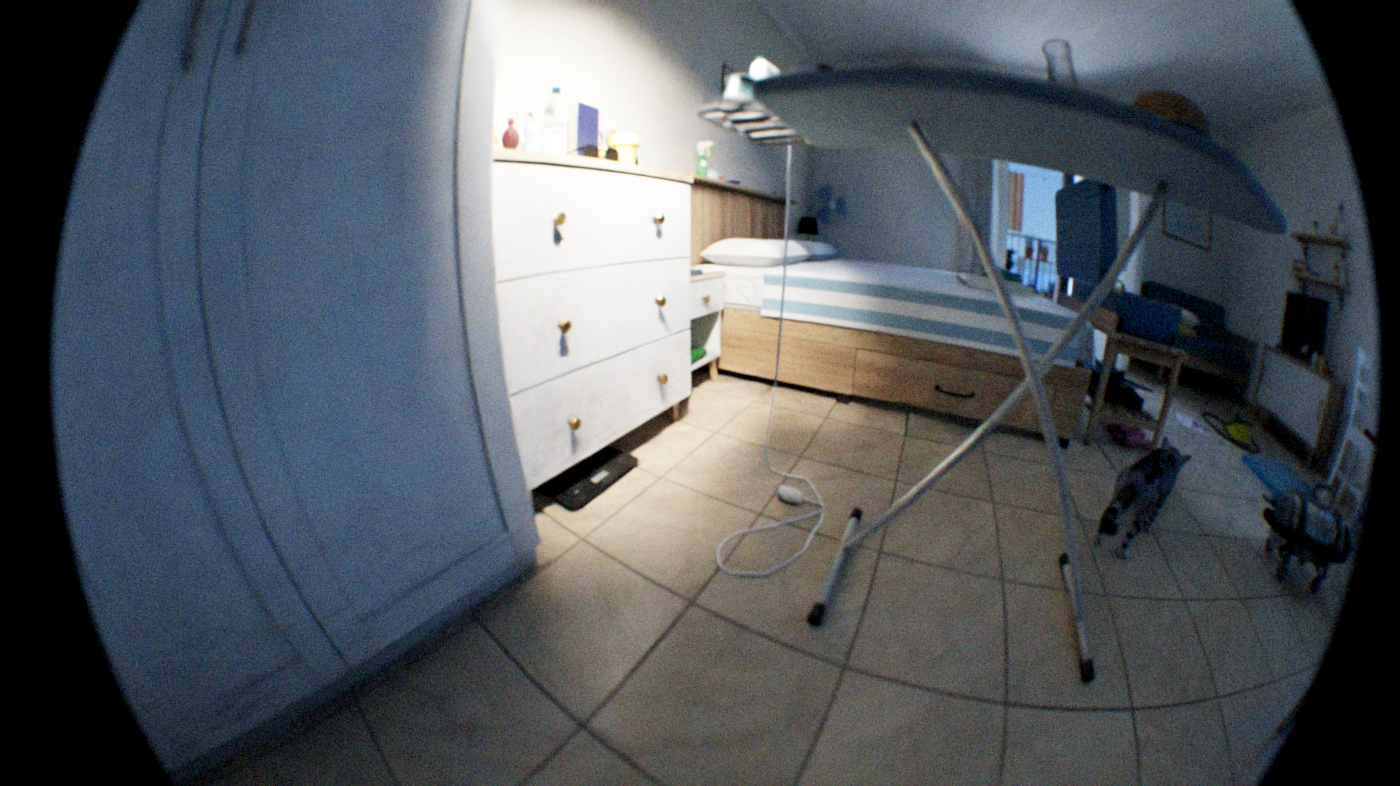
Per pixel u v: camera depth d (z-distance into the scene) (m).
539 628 0.622
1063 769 0.233
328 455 0.358
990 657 0.504
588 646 0.602
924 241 3.435
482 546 0.617
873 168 3.508
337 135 0.298
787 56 2.888
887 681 0.518
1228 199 0.184
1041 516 0.846
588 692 0.511
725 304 1.900
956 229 3.230
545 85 1.123
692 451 1.310
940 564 0.767
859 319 1.545
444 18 0.371
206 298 0.166
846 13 2.378
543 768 0.364
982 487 1.028
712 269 1.743
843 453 1.283
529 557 0.772
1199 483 0.686
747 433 1.430
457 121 0.457
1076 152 0.394
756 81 0.481
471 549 0.596
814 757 0.408
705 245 2.133
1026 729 0.339
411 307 0.466
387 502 0.448
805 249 2.499
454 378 0.550
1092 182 0.990
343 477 0.380
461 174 0.488
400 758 0.283
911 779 0.338
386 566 0.438
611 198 0.983
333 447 0.366
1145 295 2.125
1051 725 0.321
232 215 0.182
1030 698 0.390
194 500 0.143
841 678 0.543
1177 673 0.221
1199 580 0.363
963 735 0.379
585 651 0.591
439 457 0.535
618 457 1.210
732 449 1.322
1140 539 0.615
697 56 1.833
